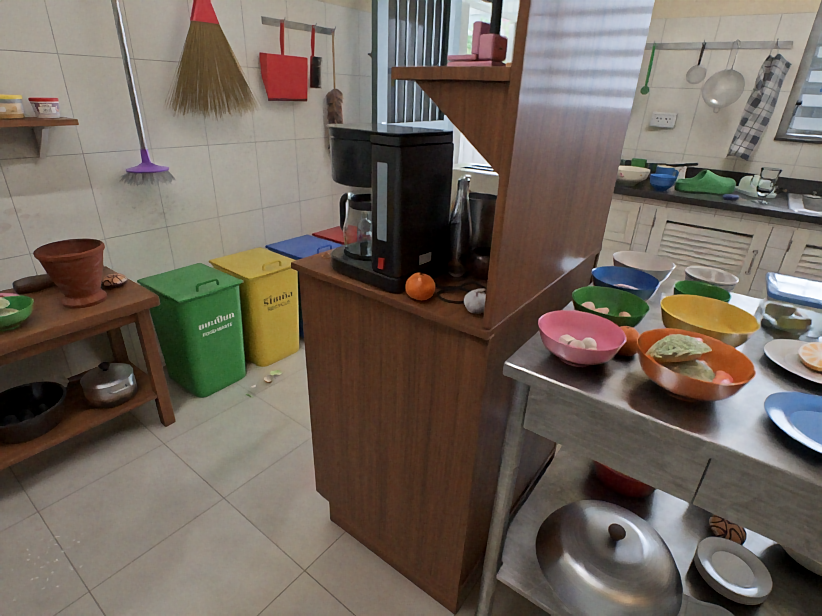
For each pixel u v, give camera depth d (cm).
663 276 110.9
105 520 137.6
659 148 252.8
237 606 116.2
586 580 95.1
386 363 100.6
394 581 124.0
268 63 205.1
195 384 190.9
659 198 206.4
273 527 138.0
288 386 204.3
